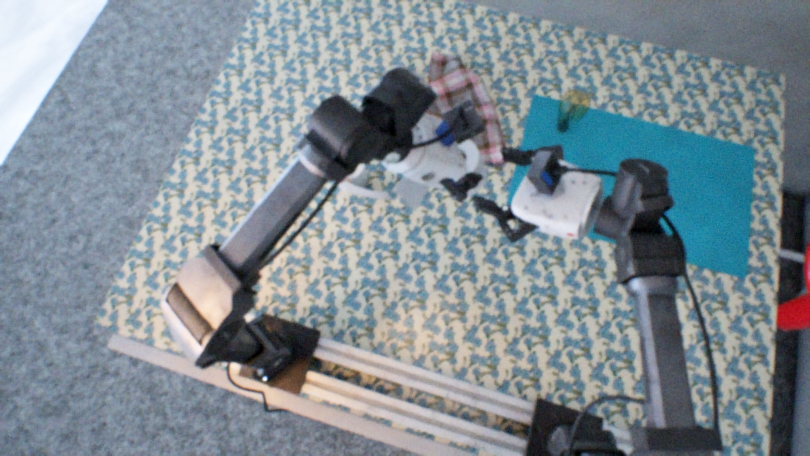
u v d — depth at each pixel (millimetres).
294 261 1082
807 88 1412
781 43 1307
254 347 756
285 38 1294
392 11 1315
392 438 956
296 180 533
